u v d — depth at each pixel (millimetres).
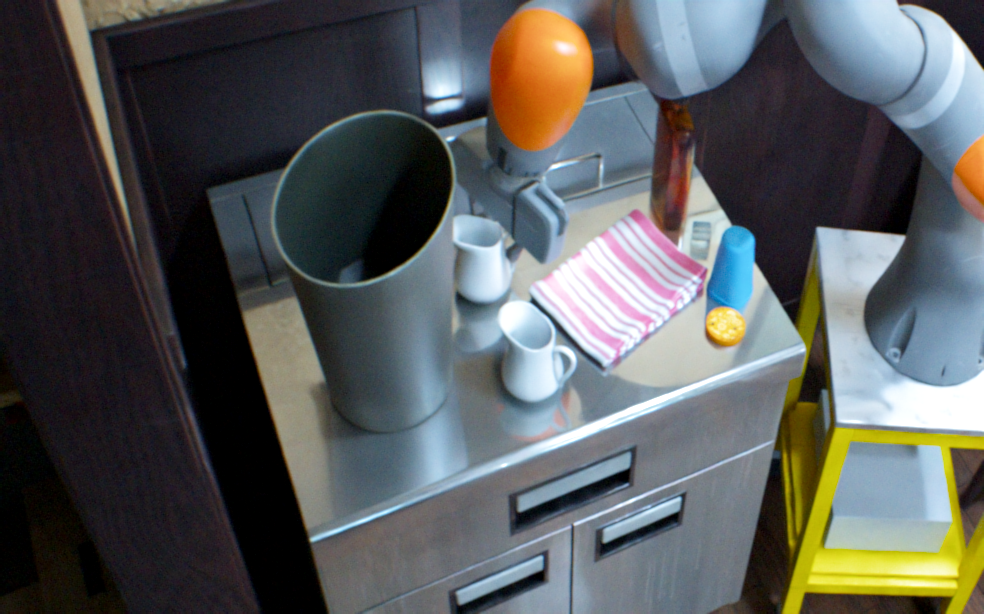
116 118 1326
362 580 1504
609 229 1717
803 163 2396
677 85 1375
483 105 1841
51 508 1682
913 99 1461
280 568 2179
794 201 2467
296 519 1923
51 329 998
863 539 2178
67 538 1660
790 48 2143
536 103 1370
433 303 1339
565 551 1741
